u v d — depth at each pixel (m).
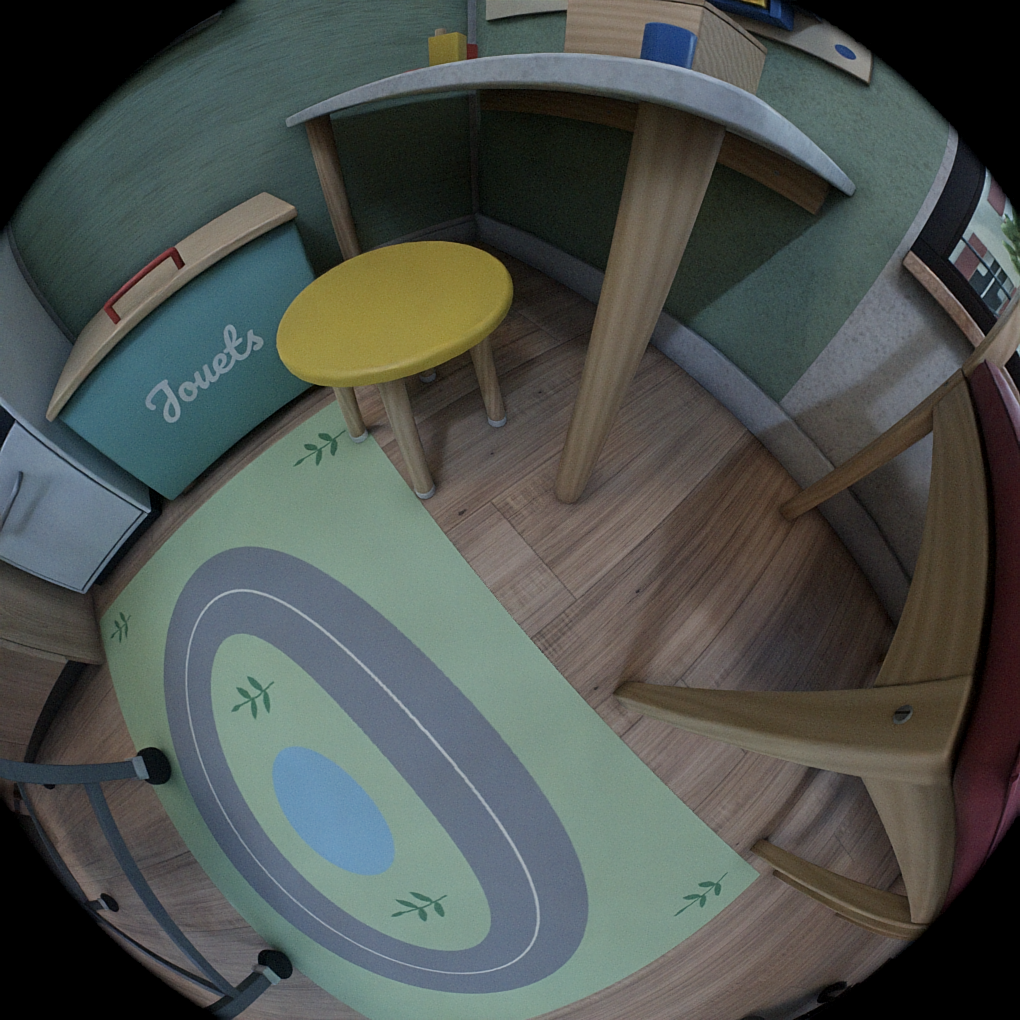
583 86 0.076
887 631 0.434
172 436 0.396
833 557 0.496
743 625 0.453
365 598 0.458
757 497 0.537
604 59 0.057
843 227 0.217
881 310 0.248
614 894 0.292
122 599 0.415
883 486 0.385
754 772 0.361
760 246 0.347
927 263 0.170
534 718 0.406
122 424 0.301
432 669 0.427
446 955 0.232
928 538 0.115
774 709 0.146
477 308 0.301
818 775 0.342
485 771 0.376
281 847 0.293
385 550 0.485
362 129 0.387
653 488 0.535
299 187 0.427
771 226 0.308
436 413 0.577
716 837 0.321
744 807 0.338
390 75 0.290
